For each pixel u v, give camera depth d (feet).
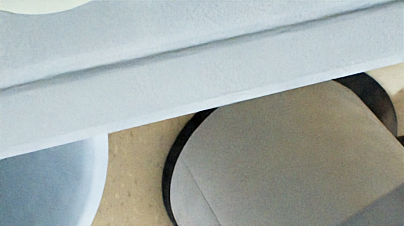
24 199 2.569
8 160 2.692
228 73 0.968
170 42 0.923
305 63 0.997
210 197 3.854
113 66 0.919
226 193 3.777
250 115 3.930
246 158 3.789
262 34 0.961
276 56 0.978
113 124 0.954
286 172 3.640
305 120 3.835
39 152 2.575
